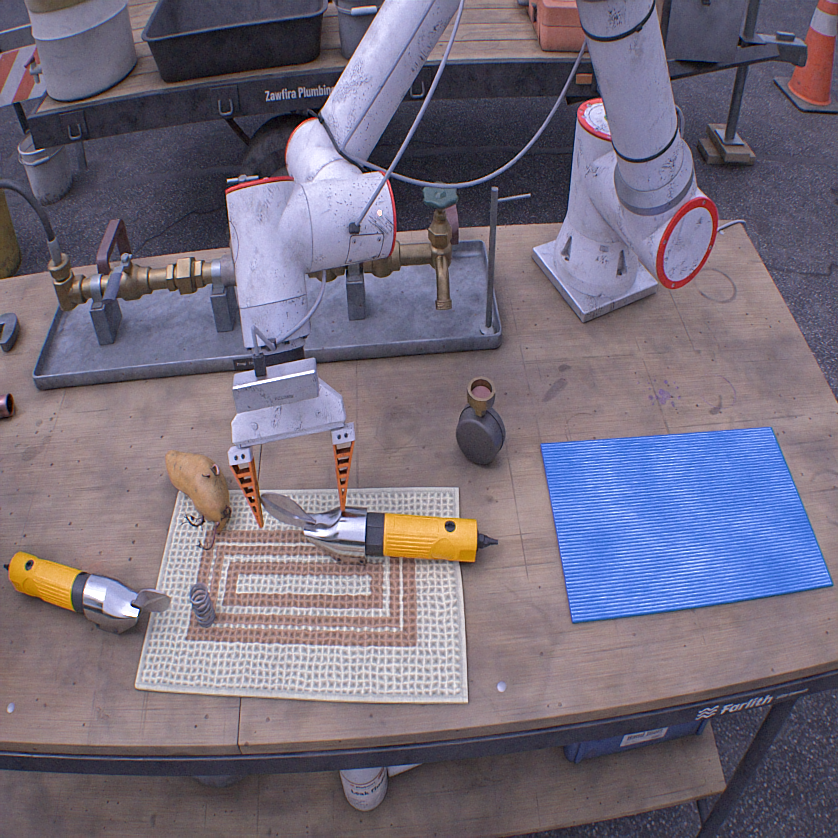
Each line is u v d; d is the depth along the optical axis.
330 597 0.814
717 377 1.035
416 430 0.974
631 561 0.840
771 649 0.765
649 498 0.896
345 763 0.742
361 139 0.816
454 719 0.730
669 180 0.872
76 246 2.849
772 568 0.827
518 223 2.873
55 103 2.281
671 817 1.487
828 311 2.563
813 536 0.853
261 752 0.723
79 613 0.797
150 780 1.269
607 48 0.746
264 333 0.733
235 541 0.860
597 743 1.259
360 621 0.796
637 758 1.301
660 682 0.749
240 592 0.817
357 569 0.837
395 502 0.896
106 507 0.894
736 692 0.756
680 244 0.926
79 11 2.101
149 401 1.011
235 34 2.217
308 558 0.846
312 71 2.302
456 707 0.738
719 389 1.020
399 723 0.727
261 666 0.761
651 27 0.733
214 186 3.089
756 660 0.758
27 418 0.992
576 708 0.734
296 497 0.901
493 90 2.389
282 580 0.828
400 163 3.168
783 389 1.020
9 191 3.185
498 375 1.037
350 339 1.080
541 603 0.812
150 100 2.271
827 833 1.428
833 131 3.528
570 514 0.883
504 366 1.048
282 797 1.263
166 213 2.969
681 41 2.626
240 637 0.782
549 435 0.967
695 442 0.952
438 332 1.088
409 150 3.240
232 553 0.850
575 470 0.925
